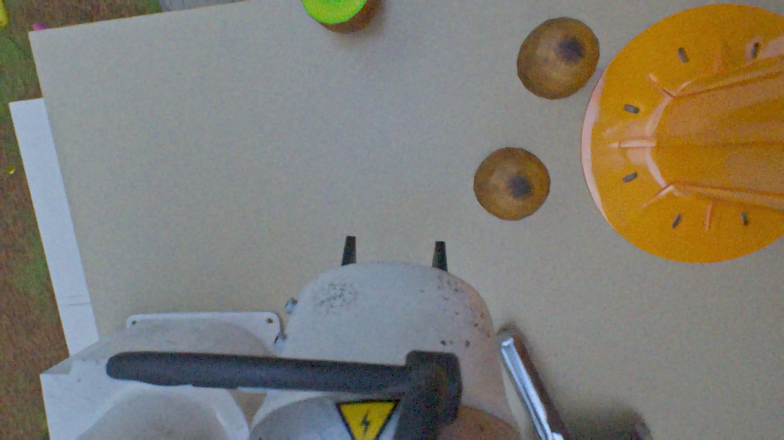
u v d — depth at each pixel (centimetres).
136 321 34.6
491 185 29.2
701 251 31.7
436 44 30.7
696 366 33.4
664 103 29.7
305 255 33.3
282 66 31.3
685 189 29.1
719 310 32.7
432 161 31.9
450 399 8.4
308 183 32.5
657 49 29.7
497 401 11.2
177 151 32.5
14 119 32.9
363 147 31.9
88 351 30.4
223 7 30.8
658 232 31.5
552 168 31.6
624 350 33.5
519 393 31.4
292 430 9.1
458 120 31.4
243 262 33.5
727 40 29.4
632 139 30.4
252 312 33.6
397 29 30.6
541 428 30.6
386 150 31.9
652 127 30.0
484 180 29.7
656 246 31.8
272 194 32.7
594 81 30.6
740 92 23.0
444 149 31.7
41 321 111.4
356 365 8.5
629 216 31.5
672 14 29.8
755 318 32.7
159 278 34.0
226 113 31.9
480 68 30.8
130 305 34.4
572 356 33.7
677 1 29.7
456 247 32.8
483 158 31.7
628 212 31.4
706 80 28.1
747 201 24.7
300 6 30.6
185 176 32.7
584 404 34.2
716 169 24.7
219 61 31.4
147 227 33.4
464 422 9.2
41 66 31.9
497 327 33.6
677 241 31.6
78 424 27.7
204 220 33.2
